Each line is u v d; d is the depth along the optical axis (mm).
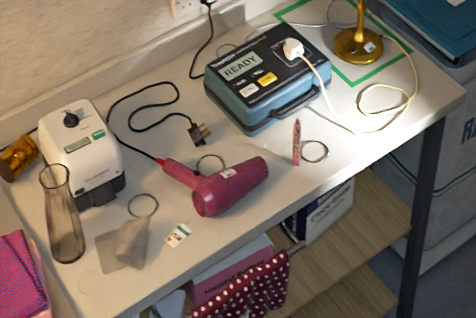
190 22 2345
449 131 2661
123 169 1996
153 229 1952
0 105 2105
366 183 2712
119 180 1997
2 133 2124
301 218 2488
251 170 1985
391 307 2796
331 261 2509
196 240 1928
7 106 2120
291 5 2508
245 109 2081
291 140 2134
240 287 1938
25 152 2046
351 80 2281
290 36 2258
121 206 2001
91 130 1966
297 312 2785
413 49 2361
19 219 1959
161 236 1938
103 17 2165
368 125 2164
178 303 2364
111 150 1947
